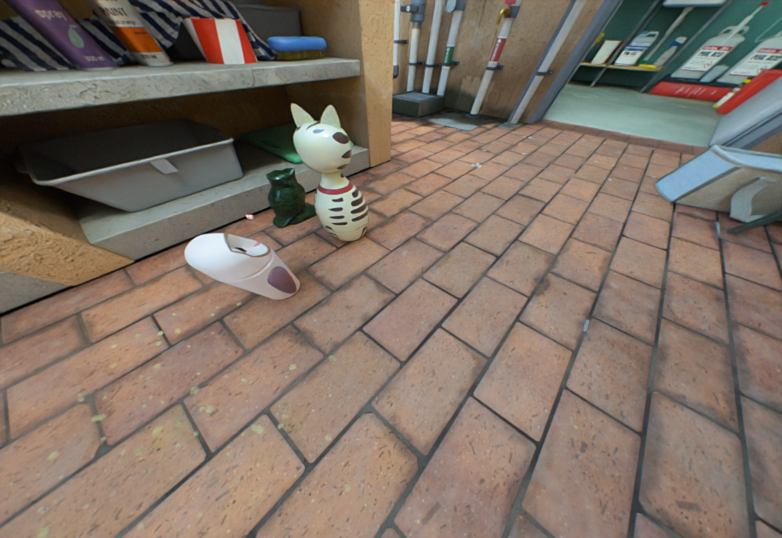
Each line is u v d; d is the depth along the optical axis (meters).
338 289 0.480
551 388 0.354
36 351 0.377
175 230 0.539
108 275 0.492
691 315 0.452
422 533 0.249
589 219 0.678
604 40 2.307
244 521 0.252
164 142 0.640
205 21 0.396
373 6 0.496
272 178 0.492
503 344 0.403
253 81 0.449
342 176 0.399
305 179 0.711
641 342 0.410
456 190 0.785
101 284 0.475
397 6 1.262
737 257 0.575
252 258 0.292
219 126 0.790
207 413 0.322
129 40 0.376
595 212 0.706
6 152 0.533
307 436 0.306
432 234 0.613
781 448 0.307
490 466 0.289
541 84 1.208
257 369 0.364
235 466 0.284
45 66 0.369
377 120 0.740
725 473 0.288
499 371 0.370
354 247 0.570
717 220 0.692
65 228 0.424
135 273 0.497
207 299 0.454
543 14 1.023
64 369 0.358
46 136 0.557
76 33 0.325
